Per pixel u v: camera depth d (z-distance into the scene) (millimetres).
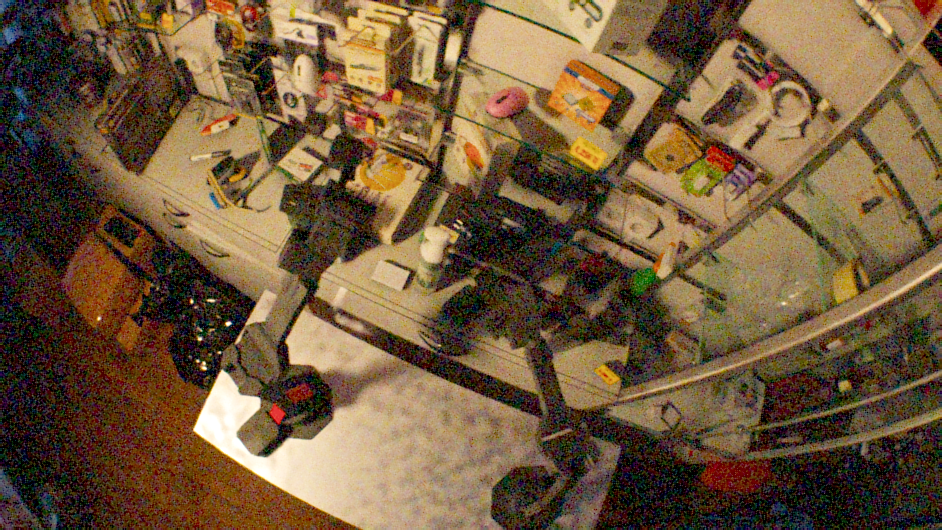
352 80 778
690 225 936
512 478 954
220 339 1456
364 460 916
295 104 972
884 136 387
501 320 853
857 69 374
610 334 1021
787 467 1717
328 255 486
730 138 672
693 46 530
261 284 1380
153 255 1496
